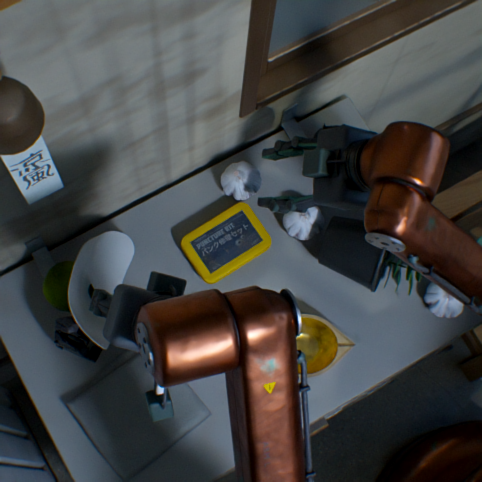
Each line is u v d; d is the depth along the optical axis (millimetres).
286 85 1211
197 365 752
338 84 1320
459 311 1241
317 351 1224
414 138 962
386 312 1266
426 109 1730
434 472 1826
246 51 1036
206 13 901
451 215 1757
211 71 1038
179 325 747
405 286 1278
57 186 935
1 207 1068
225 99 1140
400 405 2063
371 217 968
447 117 1887
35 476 1748
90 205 1227
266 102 1217
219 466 1195
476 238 1746
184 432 1193
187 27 907
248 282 1270
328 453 2025
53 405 1209
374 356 1247
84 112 958
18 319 1240
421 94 1612
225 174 1277
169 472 1190
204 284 1266
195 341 747
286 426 817
